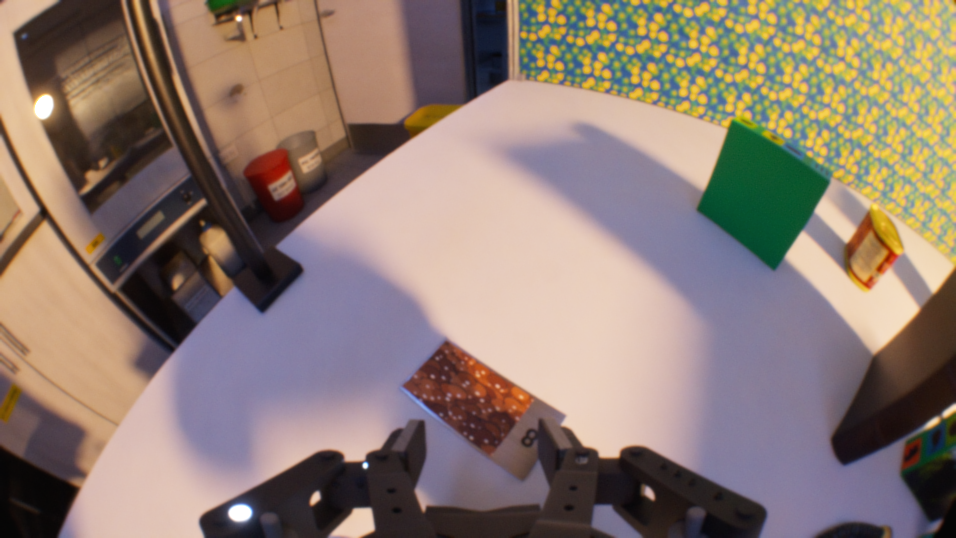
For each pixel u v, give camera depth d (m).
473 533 0.053
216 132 1.230
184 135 0.145
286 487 0.060
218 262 1.159
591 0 0.483
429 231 0.301
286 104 1.578
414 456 0.105
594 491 0.059
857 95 0.253
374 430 0.170
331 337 0.220
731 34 0.376
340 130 2.059
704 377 0.175
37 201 0.262
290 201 1.533
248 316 0.234
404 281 0.258
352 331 0.224
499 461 0.154
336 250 0.289
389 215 0.323
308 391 0.187
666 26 0.443
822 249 0.246
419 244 0.289
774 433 0.130
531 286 0.247
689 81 0.492
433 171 0.382
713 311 0.213
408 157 0.415
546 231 0.292
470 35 1.376
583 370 0.193
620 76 0.569
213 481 0.128
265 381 0.190
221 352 0.205
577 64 0.599
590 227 0.294
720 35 0.392
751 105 0.440
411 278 0.260
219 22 0.951
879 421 0.065
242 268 1.273
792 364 0.162
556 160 0.389
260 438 0.158
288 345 0.214
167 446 0.136
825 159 0.383
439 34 1.341
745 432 0.139
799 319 0.189
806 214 0.182
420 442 0.119
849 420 0.099
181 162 0.732
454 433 0.168
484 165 0.385
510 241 0.285
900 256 0.208
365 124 1.897
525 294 0.242
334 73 1.675
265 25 1.208
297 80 1.576
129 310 0.685
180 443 0.141
